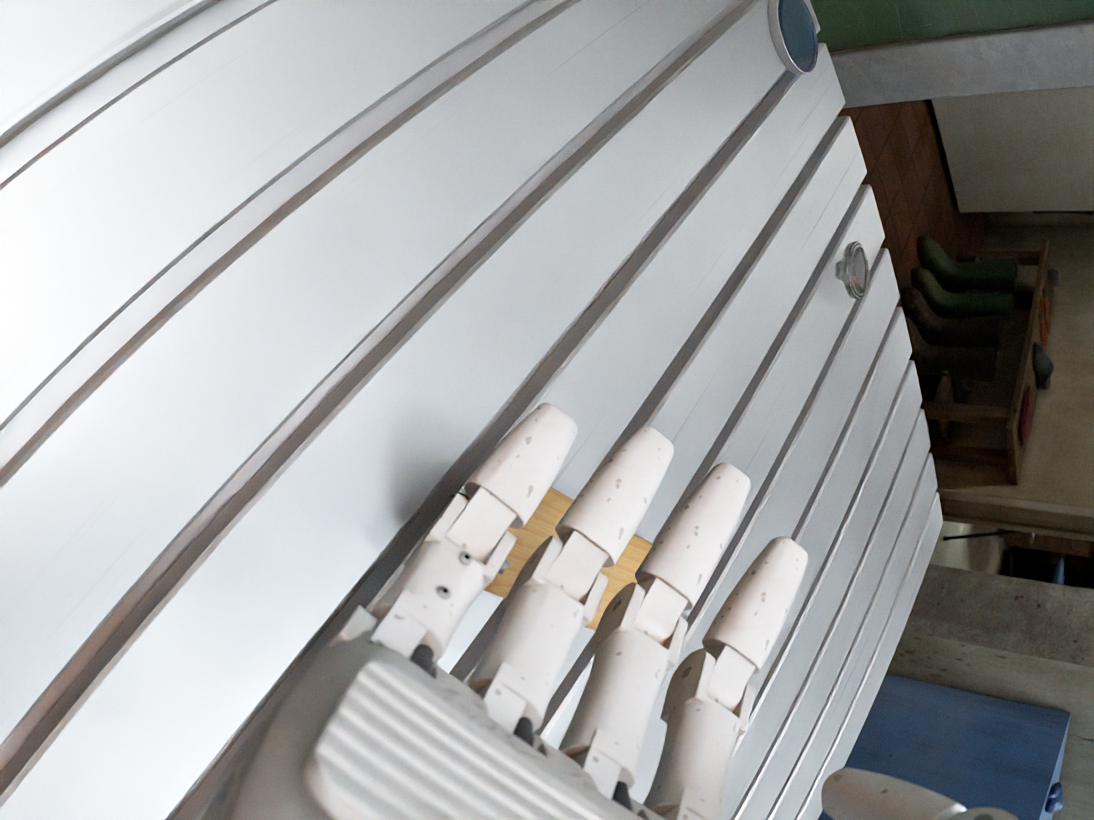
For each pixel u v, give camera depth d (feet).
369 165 0.711
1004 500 8.631
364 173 0.708
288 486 0.679
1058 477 8.394
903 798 0.364
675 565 0.516
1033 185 9.460
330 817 0.199
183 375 0.601
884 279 1.670
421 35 0.737
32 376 0.510
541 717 0.401
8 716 0.496
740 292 1.201
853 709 1.782
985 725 3.958
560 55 0.880
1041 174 9.255
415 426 0.776
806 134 1.351
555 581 0.485
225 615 0.639
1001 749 3.794
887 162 8.446
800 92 1.330
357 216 0.708
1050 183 9.256
